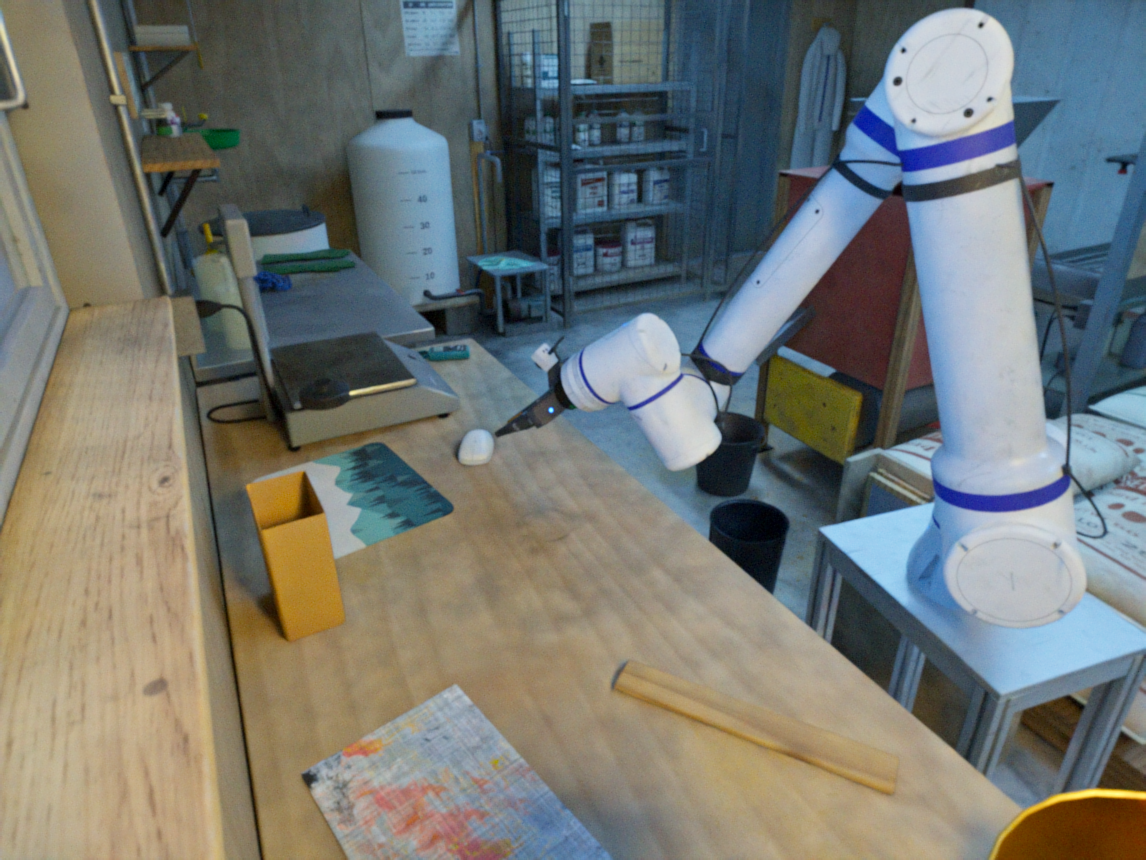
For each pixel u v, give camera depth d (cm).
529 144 456.2
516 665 88.5
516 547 109.7
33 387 57.5
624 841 68.5
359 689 85.5
